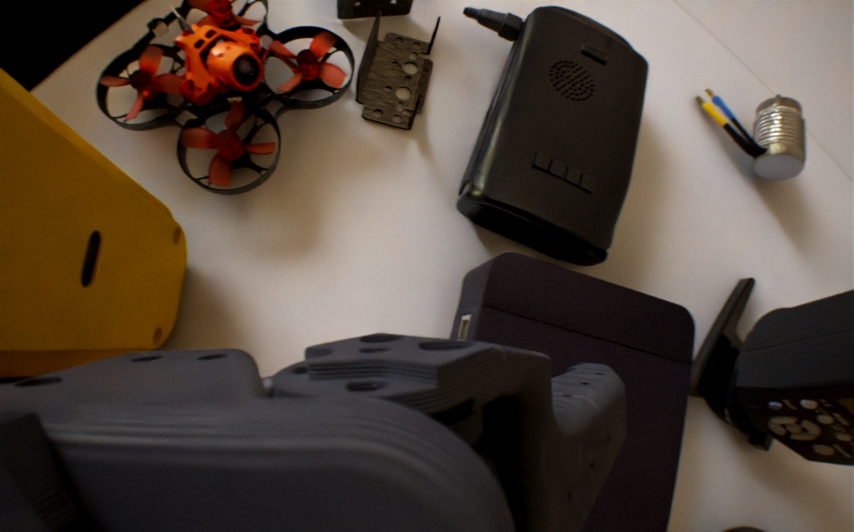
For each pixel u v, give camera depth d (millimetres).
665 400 147
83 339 92
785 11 295
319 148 184
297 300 168
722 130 232
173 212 167
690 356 153
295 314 166
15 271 67
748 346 163
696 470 180
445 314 177
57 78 170
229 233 169
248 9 195
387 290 175
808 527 184
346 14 198
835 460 145
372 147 188
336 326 168
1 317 64
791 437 151
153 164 170
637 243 201
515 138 164
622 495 137
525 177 160
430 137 194
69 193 81
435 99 200
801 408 136
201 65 148
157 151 171
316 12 201
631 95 180
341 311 170
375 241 179
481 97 205
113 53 178
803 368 132
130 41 181
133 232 112
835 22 310
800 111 203
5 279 64
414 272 179
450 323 176
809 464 192
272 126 168
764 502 182
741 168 228
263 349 161
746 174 228
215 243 167
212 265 165
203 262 165
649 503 138
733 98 241
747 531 170
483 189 161
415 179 188
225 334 160
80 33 196
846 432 129
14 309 67
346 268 174
